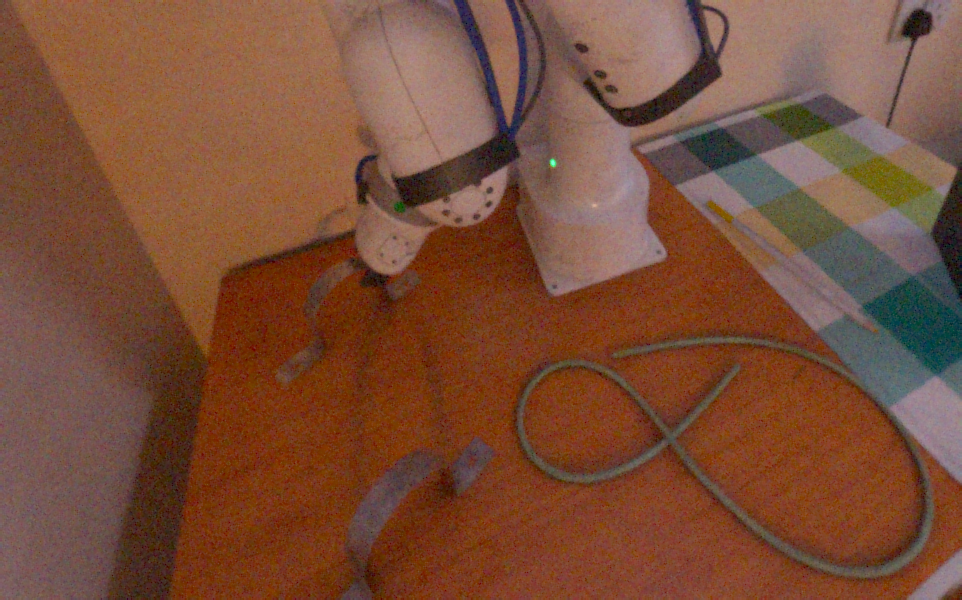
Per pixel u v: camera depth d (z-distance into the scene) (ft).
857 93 3.055
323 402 1.347
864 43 2.873
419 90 1.003
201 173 1.595
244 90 1.550
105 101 1.405
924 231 1.858
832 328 1.526
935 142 3.796
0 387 0.957
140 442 1.356
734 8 2.315
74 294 1.225
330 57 1.622
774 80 2.658
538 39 1.079
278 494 1.171
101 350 1.279
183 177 1.577
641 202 1.646
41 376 1.064
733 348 1.475
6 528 0.904
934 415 1.314
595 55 0.996
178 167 1.558
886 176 2.123
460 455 1.239
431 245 1.810
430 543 1.095
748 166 2.180
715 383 1.388
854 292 1.634
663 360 1.444
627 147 1.612
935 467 1.216
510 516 1.135
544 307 1.592
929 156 2.220
